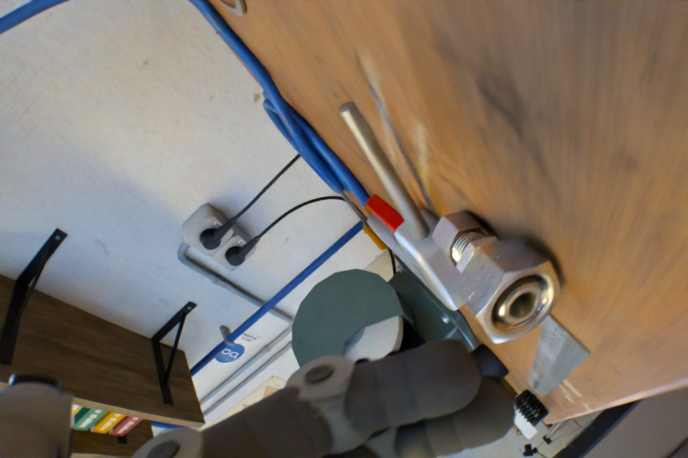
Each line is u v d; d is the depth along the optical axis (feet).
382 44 0.294
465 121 0.279
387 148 0.566
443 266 0.637
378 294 1.584
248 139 2.063
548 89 0.167
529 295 0.334
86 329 1.992
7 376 1.317
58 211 1.669
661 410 3.923
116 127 1.617
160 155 1.836
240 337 3.073
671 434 3.796
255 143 2.102
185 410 2.269
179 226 2.156
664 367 0.242
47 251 1.729
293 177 2.390
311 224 2.724
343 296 1.662
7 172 1.413
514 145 0.240
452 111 0.285
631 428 3.977
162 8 1.406
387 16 0.248
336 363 0.222
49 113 1.390
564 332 0.423
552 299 0.326
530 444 8.979
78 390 1.616
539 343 0.601
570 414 0.876
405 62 0.286
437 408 0.187
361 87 0.438
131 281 2.185
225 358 3.145
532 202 0.278
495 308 0.328
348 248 3.104
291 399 0.195
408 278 1.927
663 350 0.228
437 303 1.652
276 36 0.591
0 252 1.587
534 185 0.255
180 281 2.402
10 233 1.570
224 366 3.222
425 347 0.209
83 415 1.824
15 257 1.651
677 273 0.165
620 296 0.242
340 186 1.419
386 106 0.416
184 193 2.047
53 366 1.577
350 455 0.216
